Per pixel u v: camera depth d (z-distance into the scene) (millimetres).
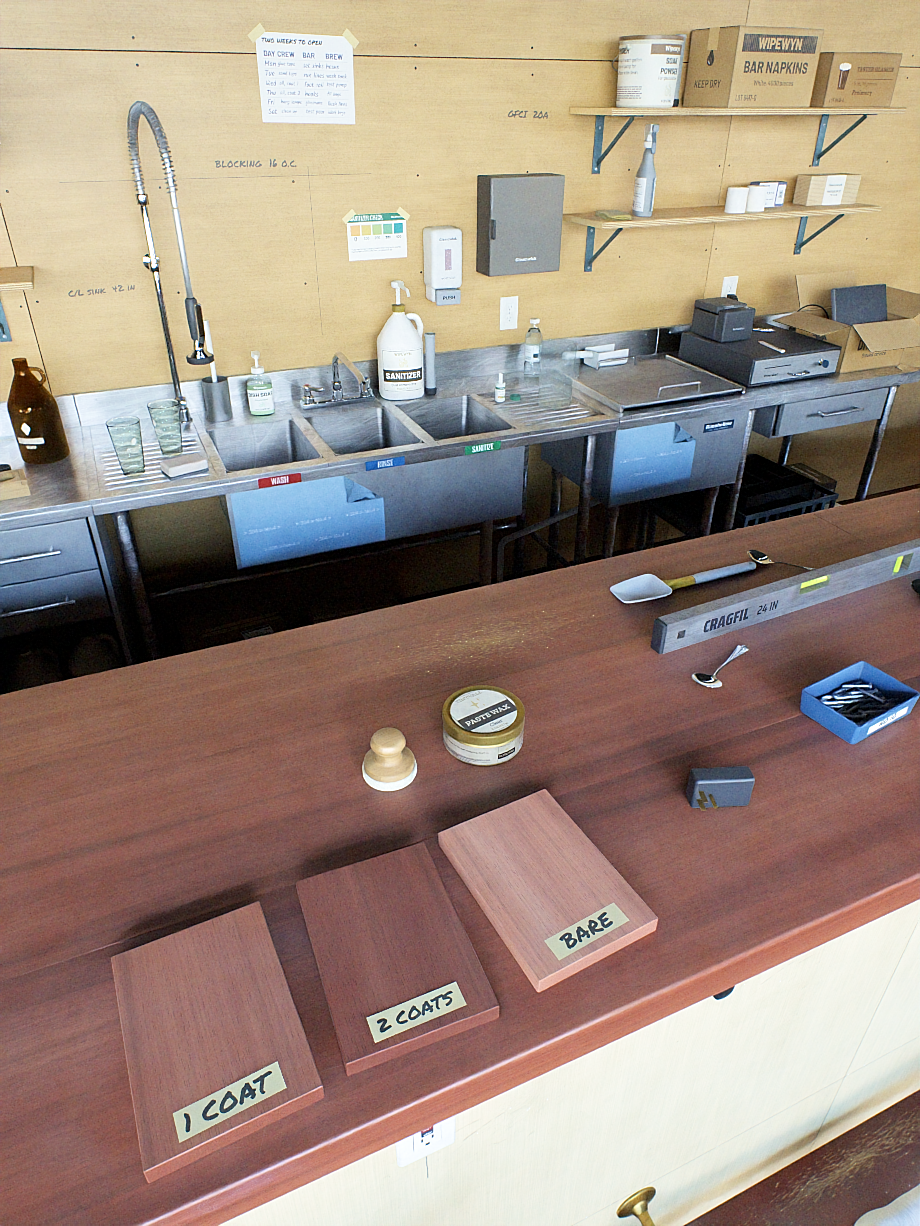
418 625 1262
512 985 751
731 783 919
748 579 1385
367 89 2423
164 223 2380
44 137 2171
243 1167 623
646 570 1411
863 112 2843
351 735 1045
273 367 2712
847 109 2812
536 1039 708
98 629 2620
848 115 3125
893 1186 1570
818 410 2976
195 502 2830
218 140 2333
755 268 3298
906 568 1397
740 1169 1483
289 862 871
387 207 2609
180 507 2818
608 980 756
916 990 1388
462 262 2796
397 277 2732
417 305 2806
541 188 2662
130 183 2299
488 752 983
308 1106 661
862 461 4139
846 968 1205
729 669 1167
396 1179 954
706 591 1351
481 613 1292
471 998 720
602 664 1177
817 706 1056
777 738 1042
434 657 1190
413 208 2643
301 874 858
